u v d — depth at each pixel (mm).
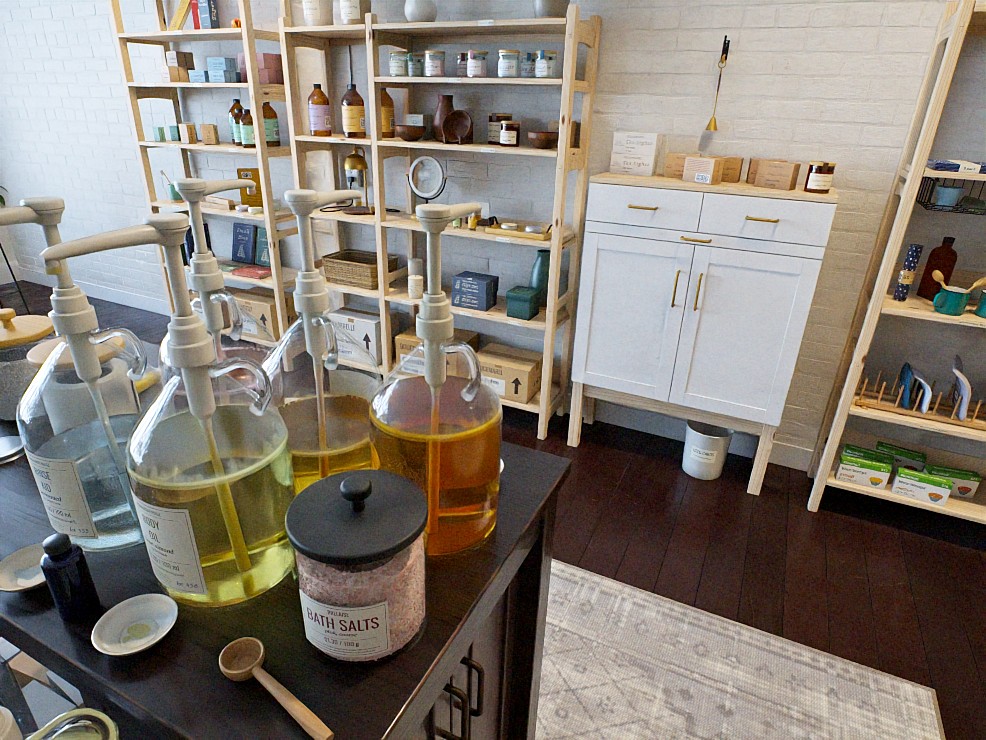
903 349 2213
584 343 2435
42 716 1044
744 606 1839
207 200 3199
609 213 2195
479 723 994
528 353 2820
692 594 1880
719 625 1763
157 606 639
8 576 674
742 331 2145
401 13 2590
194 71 2856
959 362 2003
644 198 2121
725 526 2191
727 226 2034
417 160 2667
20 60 3825
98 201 3996
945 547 2110
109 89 3556
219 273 819
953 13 1774
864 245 2147
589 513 2241
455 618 654
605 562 2003
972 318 1851
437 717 795
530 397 2737
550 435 2758
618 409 2824
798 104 2079
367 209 2852
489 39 2456
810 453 2499
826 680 1598
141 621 629
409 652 611
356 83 2813
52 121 3903
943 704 1542
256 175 3134
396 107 2767
